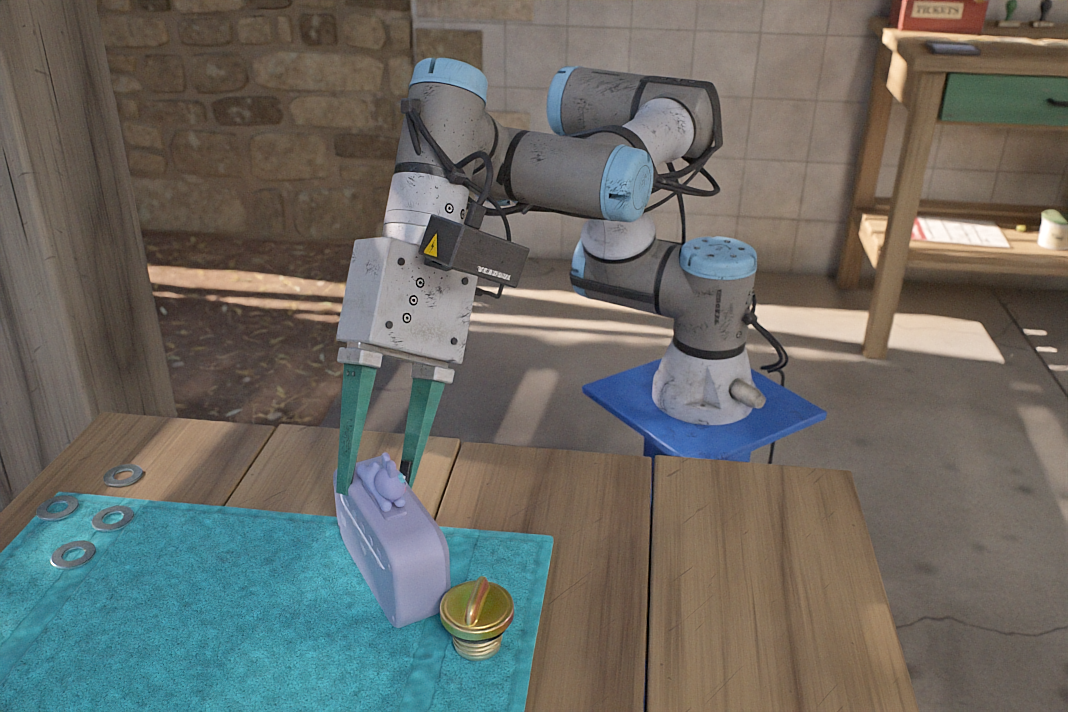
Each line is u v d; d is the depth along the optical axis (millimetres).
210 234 3537
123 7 3157
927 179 3087
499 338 2845
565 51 3040
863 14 2879
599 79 982
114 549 776
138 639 689
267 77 3208
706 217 3240
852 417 2480
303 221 3443
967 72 2338
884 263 2624
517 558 773
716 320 1112
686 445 1119
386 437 932
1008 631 1812
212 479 869
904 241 2587
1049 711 1645
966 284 3236
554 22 3003
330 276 3231
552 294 3125
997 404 2547
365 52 3146
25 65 908
